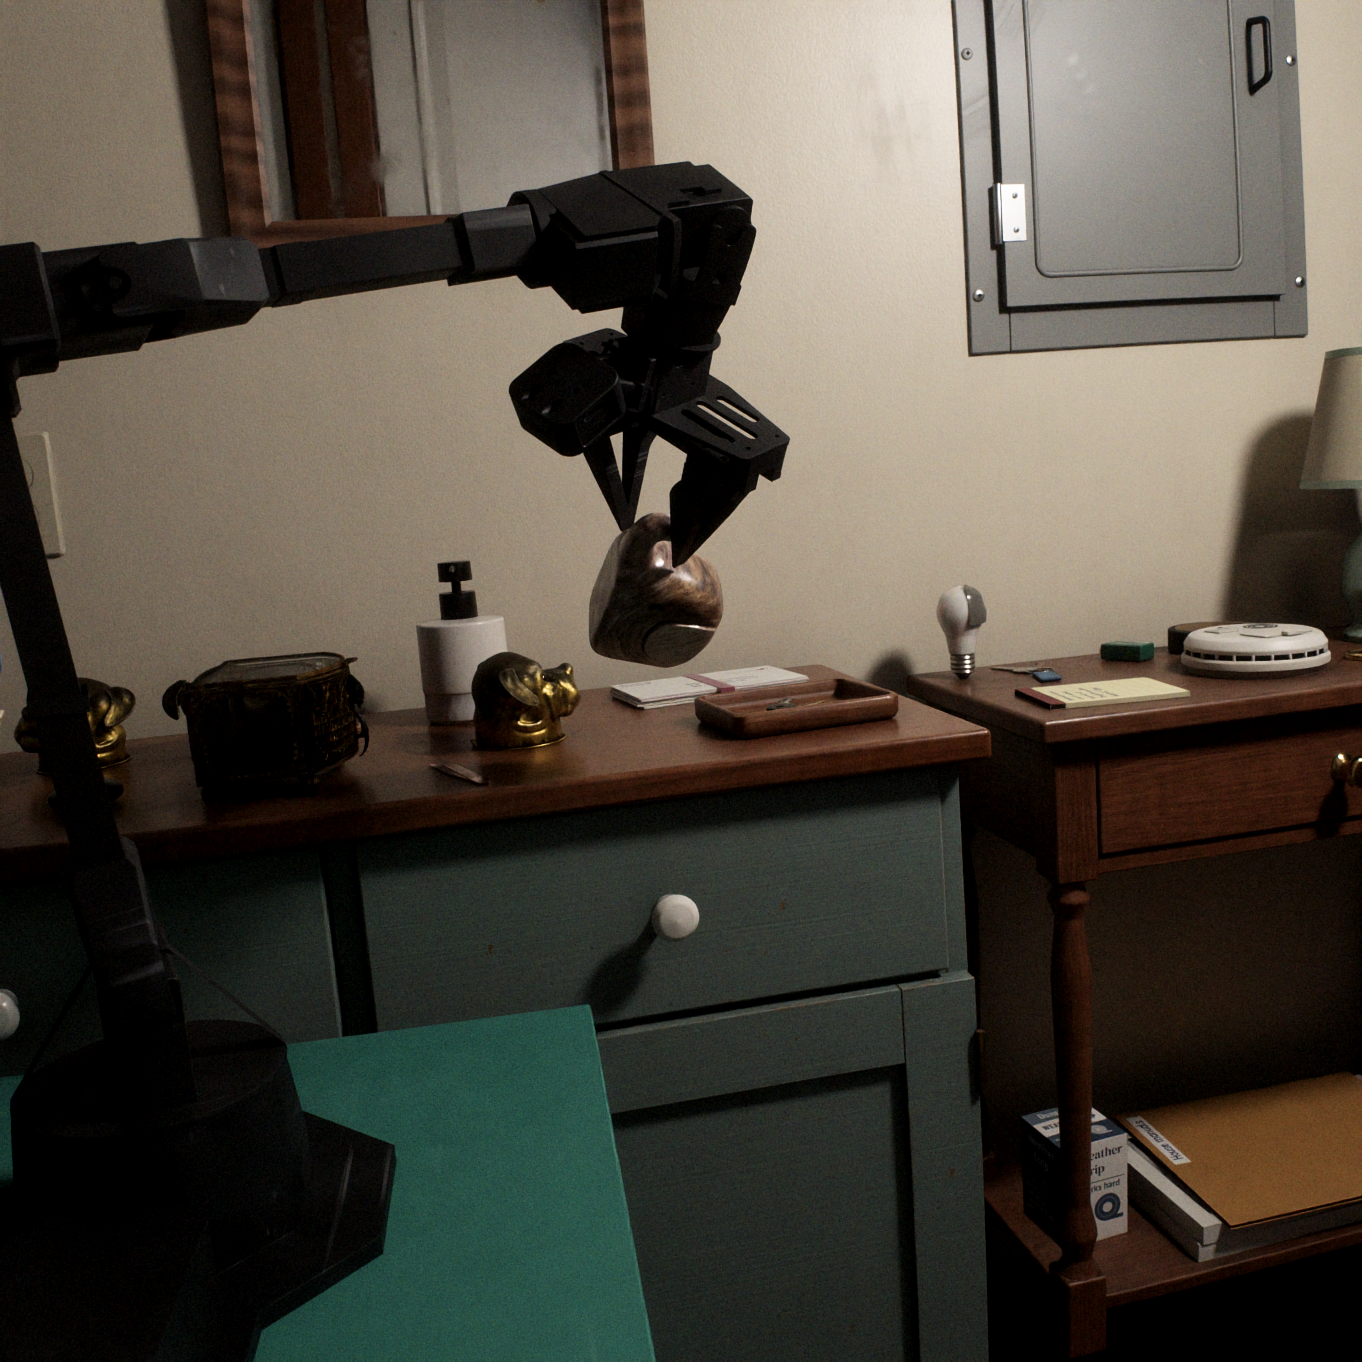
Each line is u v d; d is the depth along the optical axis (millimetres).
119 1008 546
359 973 908
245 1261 572
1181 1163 1331
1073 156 1327
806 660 1360
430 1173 655
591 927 926
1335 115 1400
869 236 1312
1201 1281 1216
